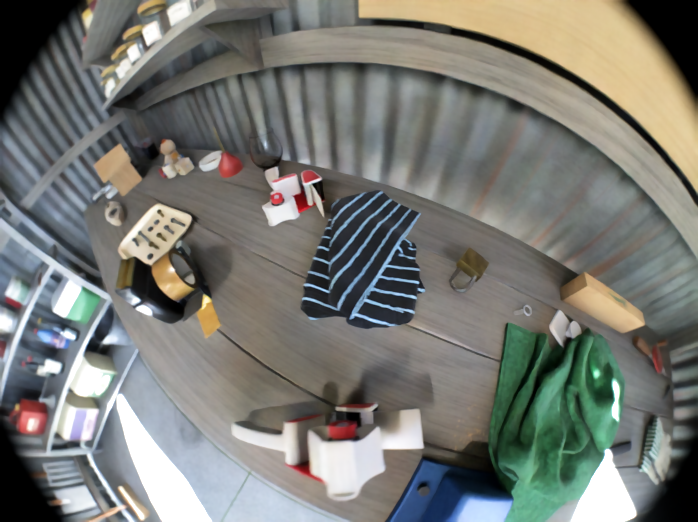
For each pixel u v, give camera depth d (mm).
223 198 434
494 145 297
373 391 235
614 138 117
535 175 283
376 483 169
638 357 192
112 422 635
